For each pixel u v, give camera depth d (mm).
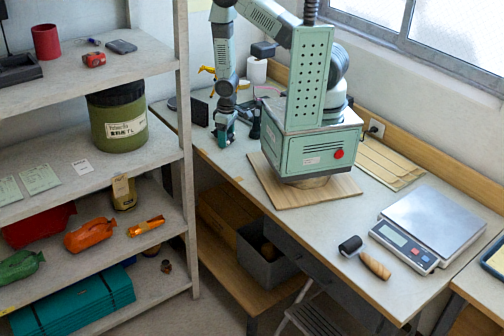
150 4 1628
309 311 1729
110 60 1341
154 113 1810
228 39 1350
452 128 1445
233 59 1414
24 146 1530
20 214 1258
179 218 1797
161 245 2153
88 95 1410
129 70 1284
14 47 1387
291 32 1221
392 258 1202
